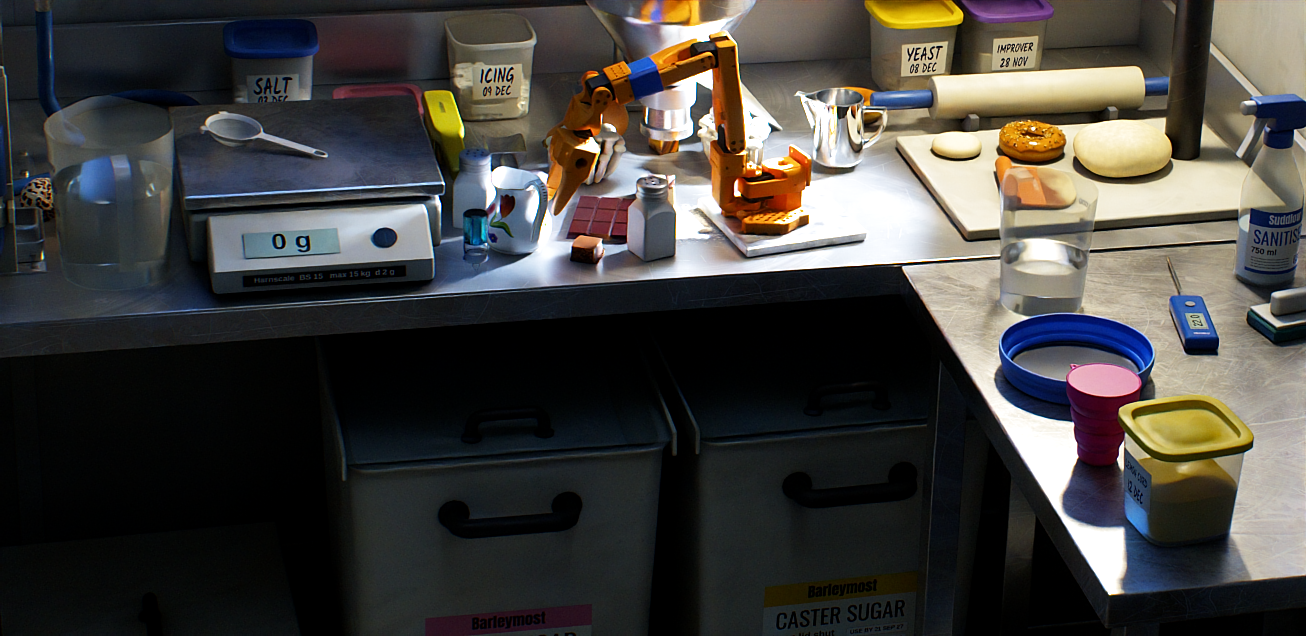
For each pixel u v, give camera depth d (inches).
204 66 173.22
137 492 182.65
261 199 152.73
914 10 178.94
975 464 165.15
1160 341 150.80
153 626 166.67
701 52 156.05
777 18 181.55
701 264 157.39
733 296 157.15
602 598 162.06
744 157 158.62
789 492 162.17
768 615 165.29
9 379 177.81
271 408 182.94
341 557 169.55
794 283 157.82
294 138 158.81
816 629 166.56
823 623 166.53
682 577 168.51
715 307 173.16
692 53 156.80
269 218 152.31
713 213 161.76
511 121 172.42
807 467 162.17
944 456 158.32
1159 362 148.77
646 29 159.65
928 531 159.88
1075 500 136.29
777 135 172.85
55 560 175.17
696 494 162.61
